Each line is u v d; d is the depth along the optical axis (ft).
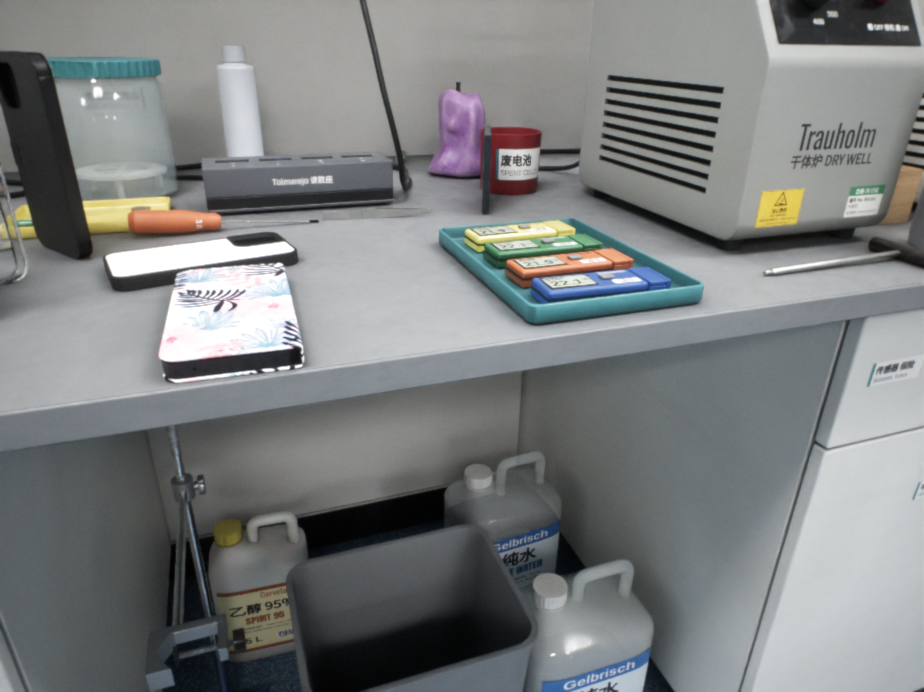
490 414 4.609
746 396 2.507
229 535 3.434
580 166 2.779
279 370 1.294
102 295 1.650
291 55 3.262
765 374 2.400
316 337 1.441
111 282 1.675
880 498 2.425
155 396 1.219
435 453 4.586
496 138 2.678
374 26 3.335
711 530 2.811
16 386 1.223
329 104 3.415
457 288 1.735
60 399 1.182
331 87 3.385
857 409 2.155
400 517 4.673
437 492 4.694
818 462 2.230
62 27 2.909
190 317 1.401
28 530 1.730
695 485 2.875
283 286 1.584
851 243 2.183
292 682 3.591
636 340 1.560
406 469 4.557
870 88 1.924
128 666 2.601
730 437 2.622
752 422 2.495
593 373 3.598
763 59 1.793
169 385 1.235
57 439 1.190
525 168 2.727
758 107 1.833
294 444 4.174
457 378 1.431
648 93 2.307
